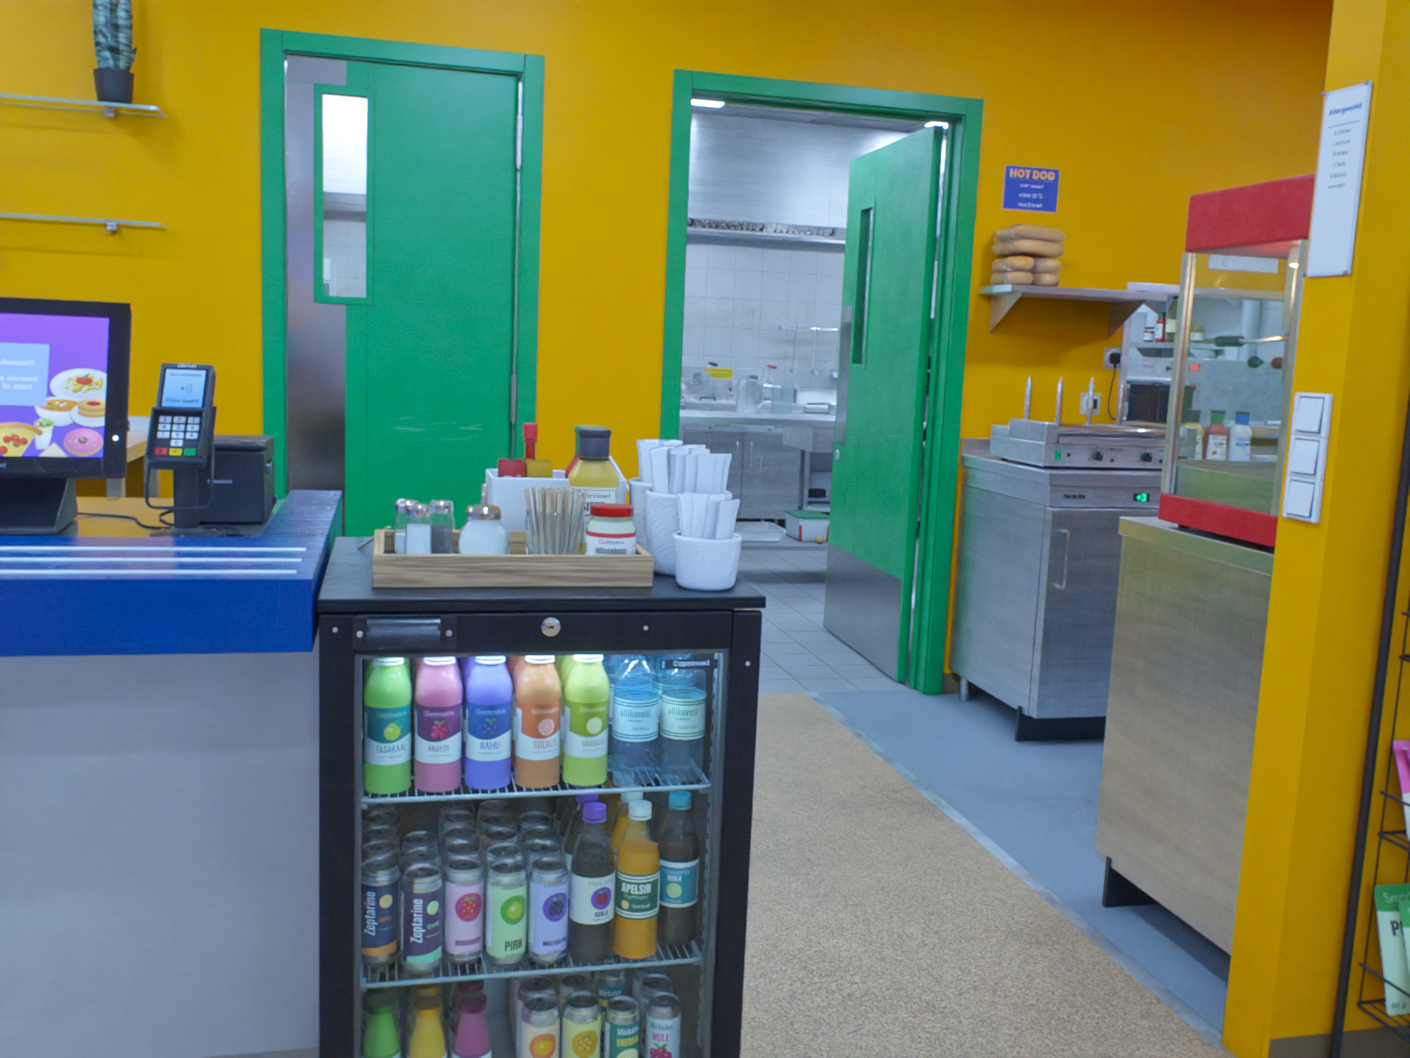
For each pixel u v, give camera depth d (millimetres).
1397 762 2138
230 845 1939
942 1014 2398
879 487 5038
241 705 1912
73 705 1854
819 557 7765
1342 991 2197
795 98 4236
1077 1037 2337
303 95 3889
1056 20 4426
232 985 1971
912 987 2496
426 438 4131
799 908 2830
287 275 3956
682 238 4211
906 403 4758
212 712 1903
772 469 8280
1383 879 2218
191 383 1989
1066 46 4449
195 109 3812
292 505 2277
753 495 8274
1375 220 2018
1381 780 2185
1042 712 4058
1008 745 4107
